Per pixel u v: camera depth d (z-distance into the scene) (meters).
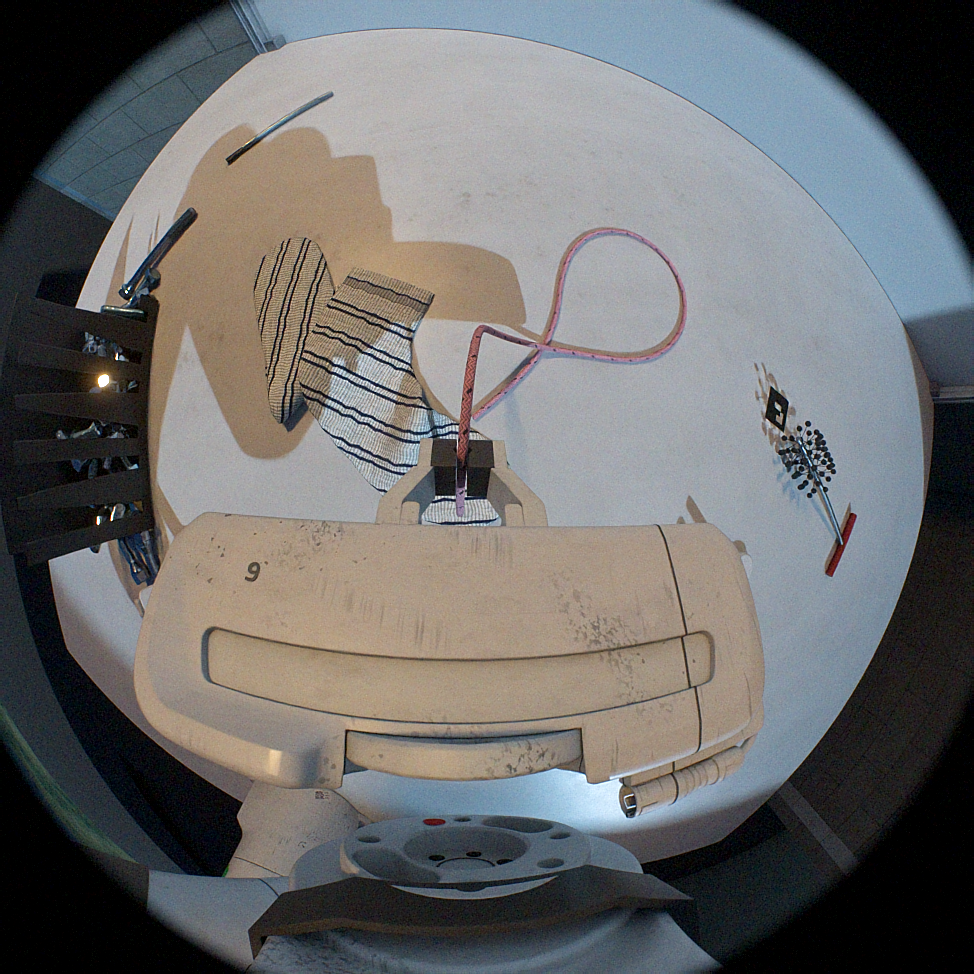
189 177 0.179
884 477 0.238
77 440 0.128
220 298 0.205
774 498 0.234
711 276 0.211
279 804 0.211
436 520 0.226
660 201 0.202
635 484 0.229
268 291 0.203
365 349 0.209
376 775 0.258
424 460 0.119
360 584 0.078
